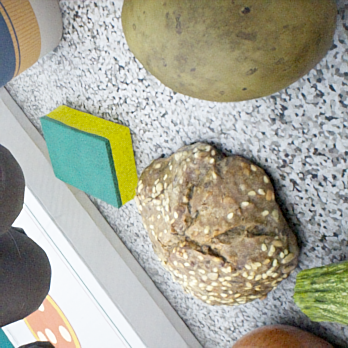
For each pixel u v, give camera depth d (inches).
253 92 9.65
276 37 8.78
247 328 16.87
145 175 15.97
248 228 13.32
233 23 8.88
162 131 15.43
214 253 13.85
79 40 16.33
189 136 14.67
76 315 22.46
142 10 10.00
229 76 9.41
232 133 13.43
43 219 20.29
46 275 6.03
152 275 19.75
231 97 9.88
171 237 14.70
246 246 13.34
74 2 15.65
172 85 10.26
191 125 14.40
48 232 20.52
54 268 21.81
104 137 16.38
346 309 10.97
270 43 8.84
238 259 13.53
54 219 19.87
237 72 9.30
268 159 12.95
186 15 9.21
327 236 12.71
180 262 14.72
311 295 11.95
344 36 10.12
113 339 20.71
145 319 19.23
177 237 14.62
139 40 10.23
